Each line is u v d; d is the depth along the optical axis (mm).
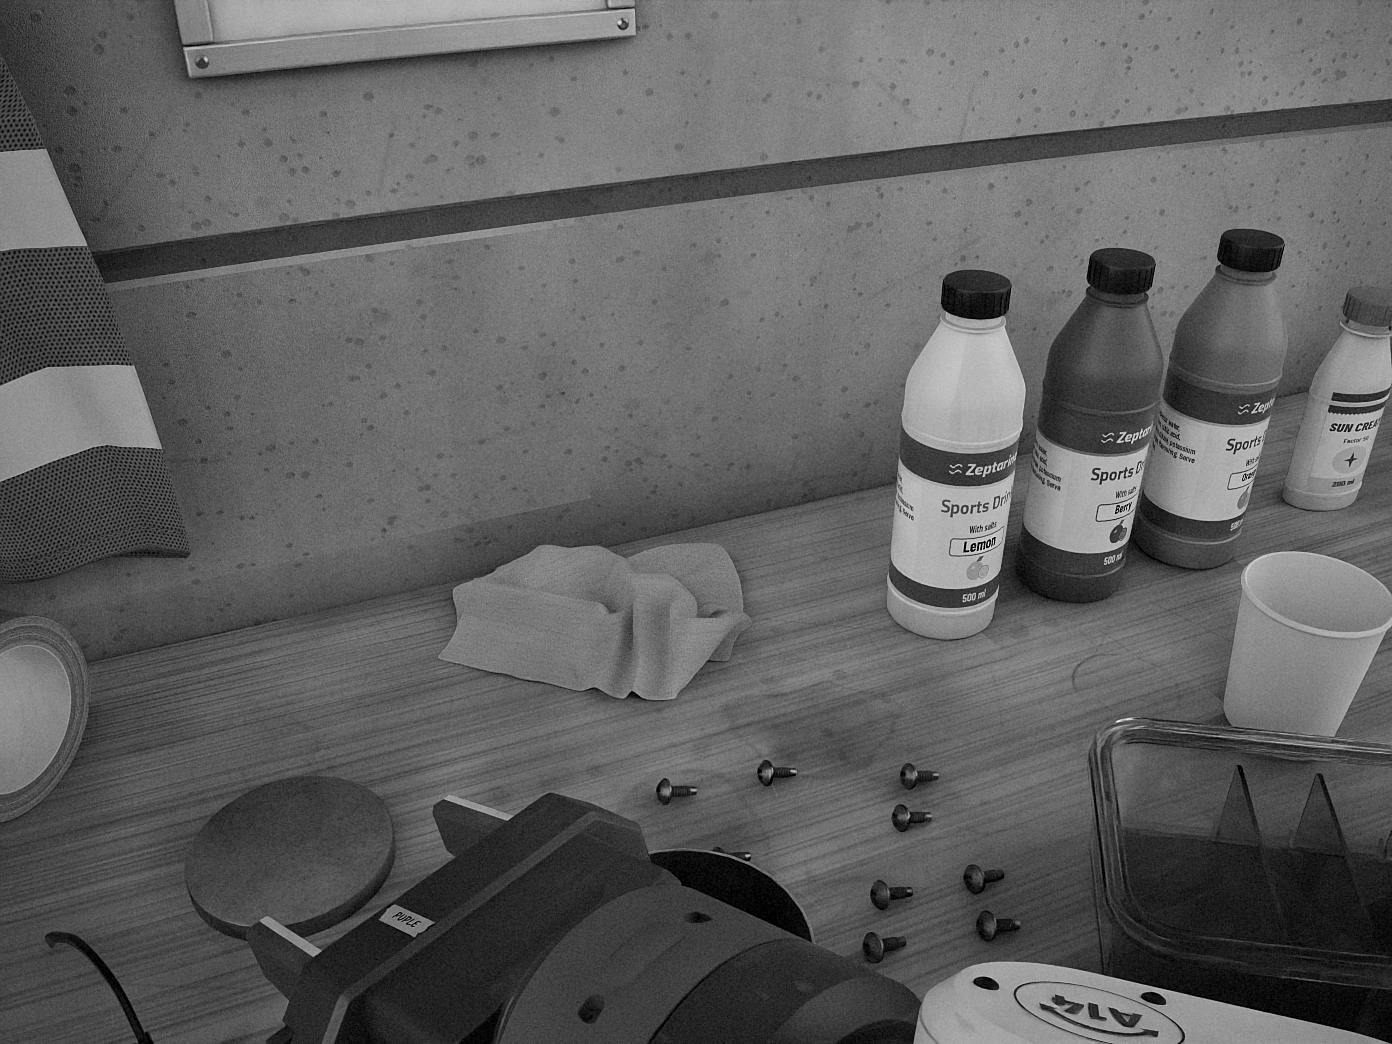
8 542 610
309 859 580
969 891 573
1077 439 716
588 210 723
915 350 863
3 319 571
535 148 688
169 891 577
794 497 887
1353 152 933
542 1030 270
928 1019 220
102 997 524
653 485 834
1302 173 923
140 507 648
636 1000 263
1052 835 603
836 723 679
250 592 756
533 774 646
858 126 759
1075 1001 227
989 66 773
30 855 596
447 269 703
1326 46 871
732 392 821
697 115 715
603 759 656
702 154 729
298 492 736
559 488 806
